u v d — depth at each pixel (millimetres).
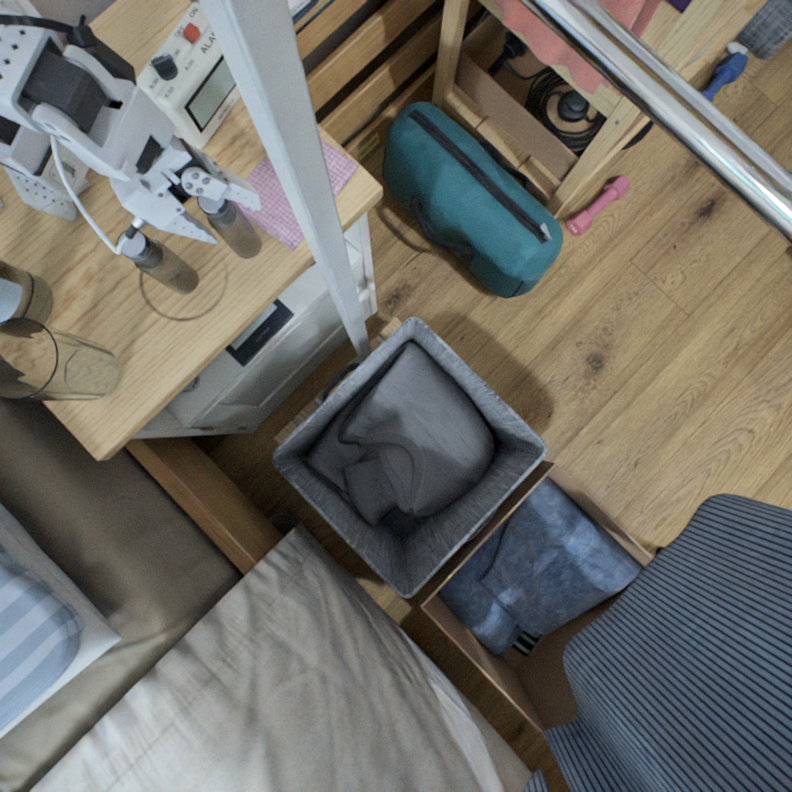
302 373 945
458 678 965
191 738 418
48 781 424
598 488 1003
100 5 516
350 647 585
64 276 479
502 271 884
